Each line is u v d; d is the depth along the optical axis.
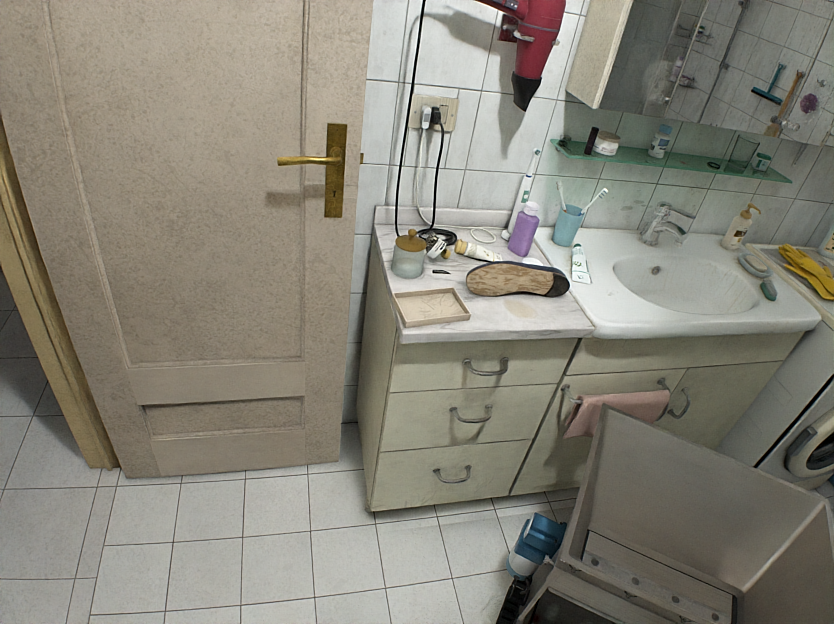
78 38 0.801
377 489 1.422
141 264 1.108
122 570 1.325
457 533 1.591
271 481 1.634
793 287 1.476
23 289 1.109
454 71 1.149
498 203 1.402
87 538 1.373
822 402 1.404
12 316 2.005
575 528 0.934
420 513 1.627
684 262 1.493
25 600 1.197
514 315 1.115
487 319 1.089
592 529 1.212
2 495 1.411
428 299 1.109
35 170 0.908
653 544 1.158
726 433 1.682
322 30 0.885
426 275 1.188
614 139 1.246
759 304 1.331
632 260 1.439
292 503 1.585
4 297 2.085
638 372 1.329
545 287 1.176
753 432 1.625
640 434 1.172
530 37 1.023
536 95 1.226
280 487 1.622
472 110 1.218
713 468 1.124
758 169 1.441
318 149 1.026
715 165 1.471
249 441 1.552
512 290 1.159
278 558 1.440
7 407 1.659
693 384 1.429
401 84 1.144
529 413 1.341
